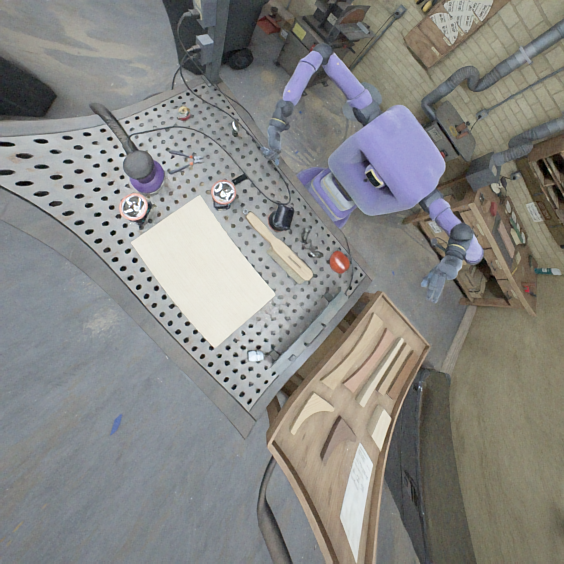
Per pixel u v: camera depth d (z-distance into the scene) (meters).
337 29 1.521
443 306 2.325
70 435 0.955
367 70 2.306
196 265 0.675
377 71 2.238
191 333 0.607
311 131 2.159
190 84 0.855
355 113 0.965
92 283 1.054
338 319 0.871
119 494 0.980
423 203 0.981
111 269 0.557
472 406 1.660
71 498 0.946
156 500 1.012
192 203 0.729
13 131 0.569
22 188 0.540
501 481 1.427
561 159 1.491
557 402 1.487
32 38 1.295
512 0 1.228
